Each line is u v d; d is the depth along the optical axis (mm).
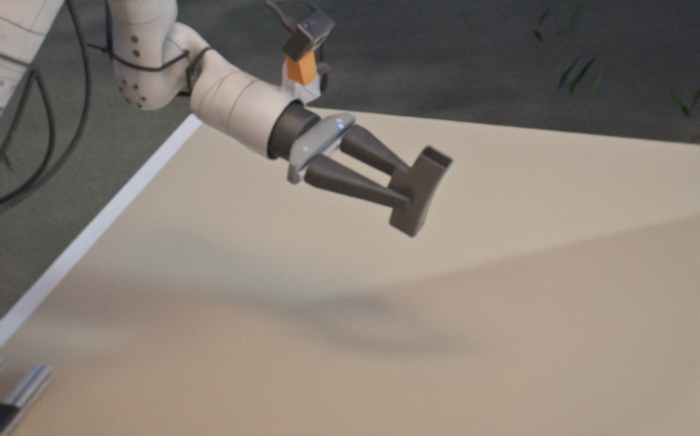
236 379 1651
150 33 1565
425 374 1624
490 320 1699
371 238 1878
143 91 1599
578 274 1762
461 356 1646
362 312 1739
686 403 1538
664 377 1578
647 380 1577
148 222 1968
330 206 1956
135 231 1951
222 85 1576
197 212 1978
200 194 2019
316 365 1658
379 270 1812
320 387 1623
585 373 1598
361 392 1608
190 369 1675
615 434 1507
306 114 1553
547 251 1811
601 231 1838
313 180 1511
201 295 1804
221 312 1768
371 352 1669
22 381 1655
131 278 1853
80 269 1883
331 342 1693
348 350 1677
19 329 1779
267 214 1955
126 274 1862
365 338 1693
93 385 1668
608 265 1772
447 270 1797
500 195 1937
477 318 1705
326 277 1811
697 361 1596
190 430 1581
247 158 2094
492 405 1567
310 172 1510
